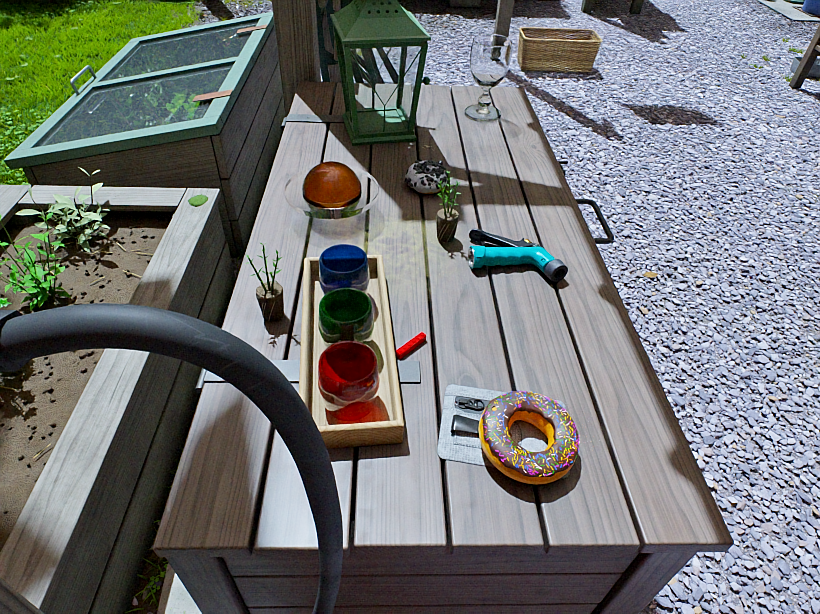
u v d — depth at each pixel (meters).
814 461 1.220
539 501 0.546
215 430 0.590
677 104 2.701
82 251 1.290
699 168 2.227
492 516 0.530
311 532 0.512
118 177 1.487
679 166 2.212
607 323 0.733
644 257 1.760
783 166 2.255
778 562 1.063
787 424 1.307
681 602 1.005
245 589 0.617
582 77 2.932
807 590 1.025
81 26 3.154
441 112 1.209
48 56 2.833
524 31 2.968
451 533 0.518
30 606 0.265
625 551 0.523
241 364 0.079
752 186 2.118
